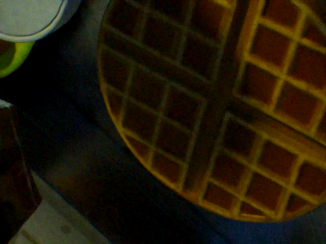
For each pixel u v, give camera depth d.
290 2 0.438
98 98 0.602
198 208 0.600
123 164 0.602
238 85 0.481
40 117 0.595
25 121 0.587
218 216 0.594
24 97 0.600
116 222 0.567
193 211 0.605
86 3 0.565
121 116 0.542
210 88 0.498
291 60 0.454
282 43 0.454
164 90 0.512
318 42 0.441
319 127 0.466
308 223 0.553
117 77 0.530
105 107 0.602
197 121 0.510
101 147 0.603
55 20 0.435
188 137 0.522
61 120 0.602
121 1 0.499
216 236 0.597
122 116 0.541
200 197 0.539
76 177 0.576
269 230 0.574
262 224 0.575
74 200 0.564
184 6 0.475
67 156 0.584
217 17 0.468
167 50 0.498
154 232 0.576
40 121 0.593
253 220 0.524
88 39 0.580
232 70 0.483
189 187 0.544
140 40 0.504
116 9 0.503
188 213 0.599
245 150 0.503
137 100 0.528
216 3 0.463
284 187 0.498
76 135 0.600
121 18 0.505
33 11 0.442
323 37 0.438
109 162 0.597
